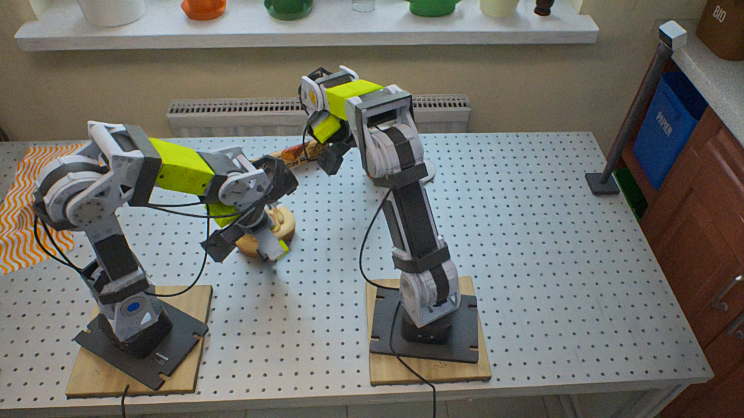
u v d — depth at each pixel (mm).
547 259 1024
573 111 1598
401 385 844
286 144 1230
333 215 1085
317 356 874
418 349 860
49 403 807
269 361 865
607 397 1621
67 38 1224
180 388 813
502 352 888
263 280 972
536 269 1007
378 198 1121
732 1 1161
